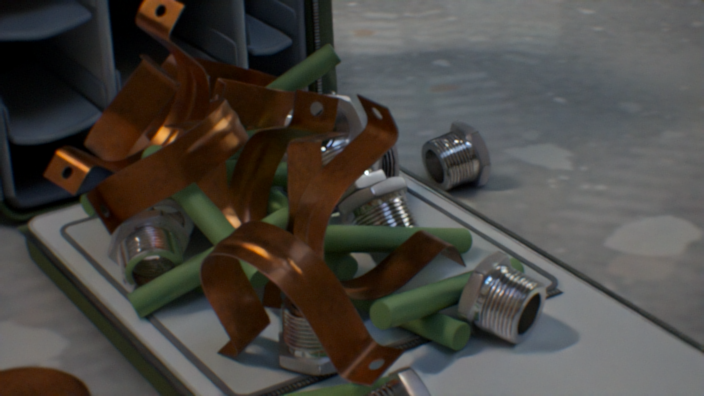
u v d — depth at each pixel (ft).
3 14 2.324
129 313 1.985
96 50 2.337
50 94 2.462
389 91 2.809
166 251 1.971
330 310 1.683
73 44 2.423
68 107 2.404
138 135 2.074
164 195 1.987
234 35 2.444
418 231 2.001
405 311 1.805
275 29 2.543
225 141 2.001
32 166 2.465
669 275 2.121
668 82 2.804
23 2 2.380
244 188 2.104
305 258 1.678
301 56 2.517
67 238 2.182
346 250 1.940
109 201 1.994
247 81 2.419
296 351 1.821
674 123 2.623
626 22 3.125
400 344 1.881
